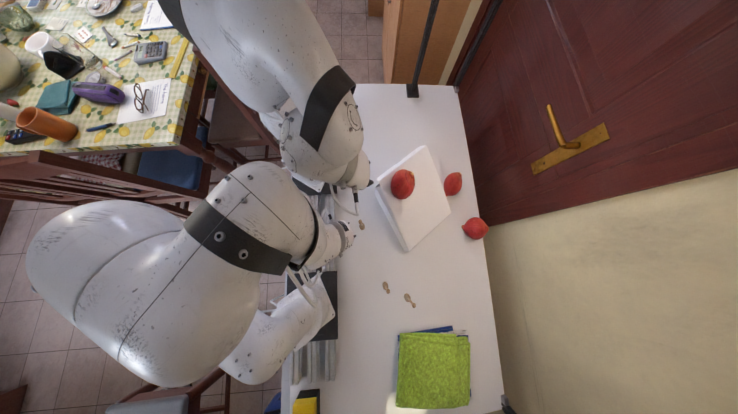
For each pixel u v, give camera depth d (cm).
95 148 63.9
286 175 15.7
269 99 16.8
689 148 25.0
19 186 56.0
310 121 15.6
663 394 28.7
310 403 43.5
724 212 22.7
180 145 72.8
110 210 11.3
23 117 54.7
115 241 10.2
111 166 87.7
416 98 72.1
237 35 11.9
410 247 51.4
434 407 47.5
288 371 49.2
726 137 21.9
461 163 67.4
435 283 57.4
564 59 44.4
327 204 57.0
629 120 33.1
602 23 36.2
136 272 9.7
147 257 10.3
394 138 67.3
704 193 24.3
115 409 68.7
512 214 62.4
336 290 51.3
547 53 48.7
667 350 28.2
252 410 109.6
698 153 24.2
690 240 25.7
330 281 51.7
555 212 47.7
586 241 40.4
